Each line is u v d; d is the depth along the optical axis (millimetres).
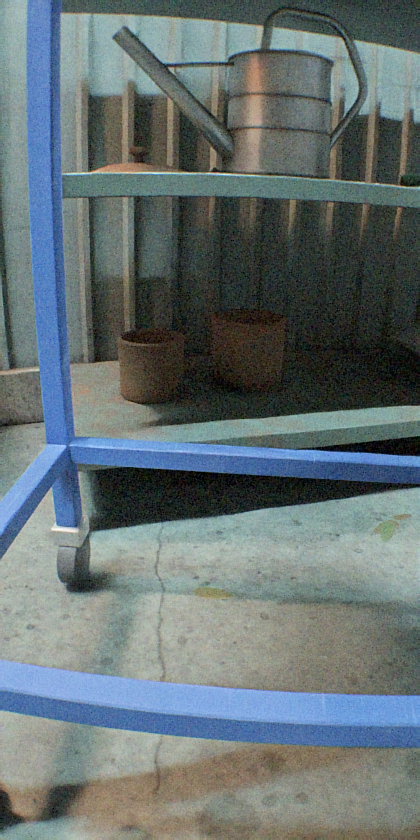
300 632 663
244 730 318
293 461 630
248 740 321
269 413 919
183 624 672
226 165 851
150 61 730
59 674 338
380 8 796
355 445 1153
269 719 313
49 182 527
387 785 469
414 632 660
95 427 851
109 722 325
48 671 339
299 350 1343
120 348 925
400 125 1184
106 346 1214
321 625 674
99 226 1108
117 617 678
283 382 1062
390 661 617
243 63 758
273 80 746
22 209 1051
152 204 1119
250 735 319
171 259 1166
